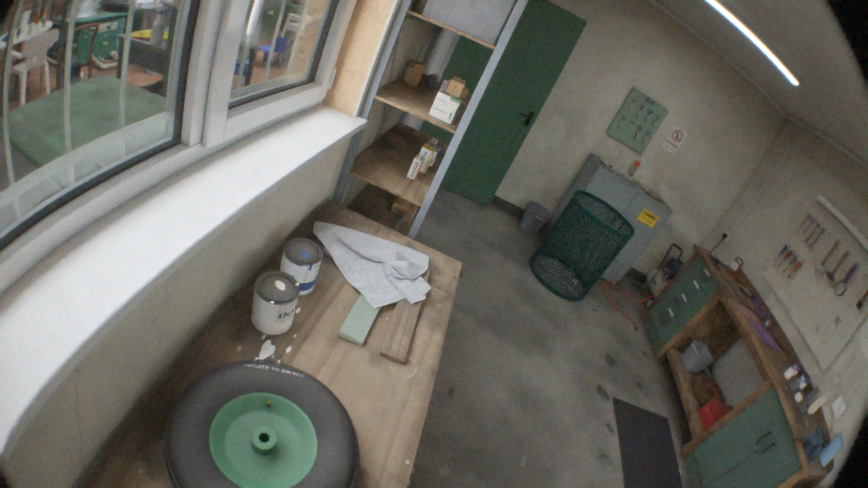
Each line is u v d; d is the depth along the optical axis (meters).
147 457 0.544
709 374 2.615
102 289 0.453
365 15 1.165
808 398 1.472
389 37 1.227
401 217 2.118
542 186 3.773
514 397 2.027
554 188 3.753
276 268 1.078
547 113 3.385
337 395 0.842
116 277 0.481
